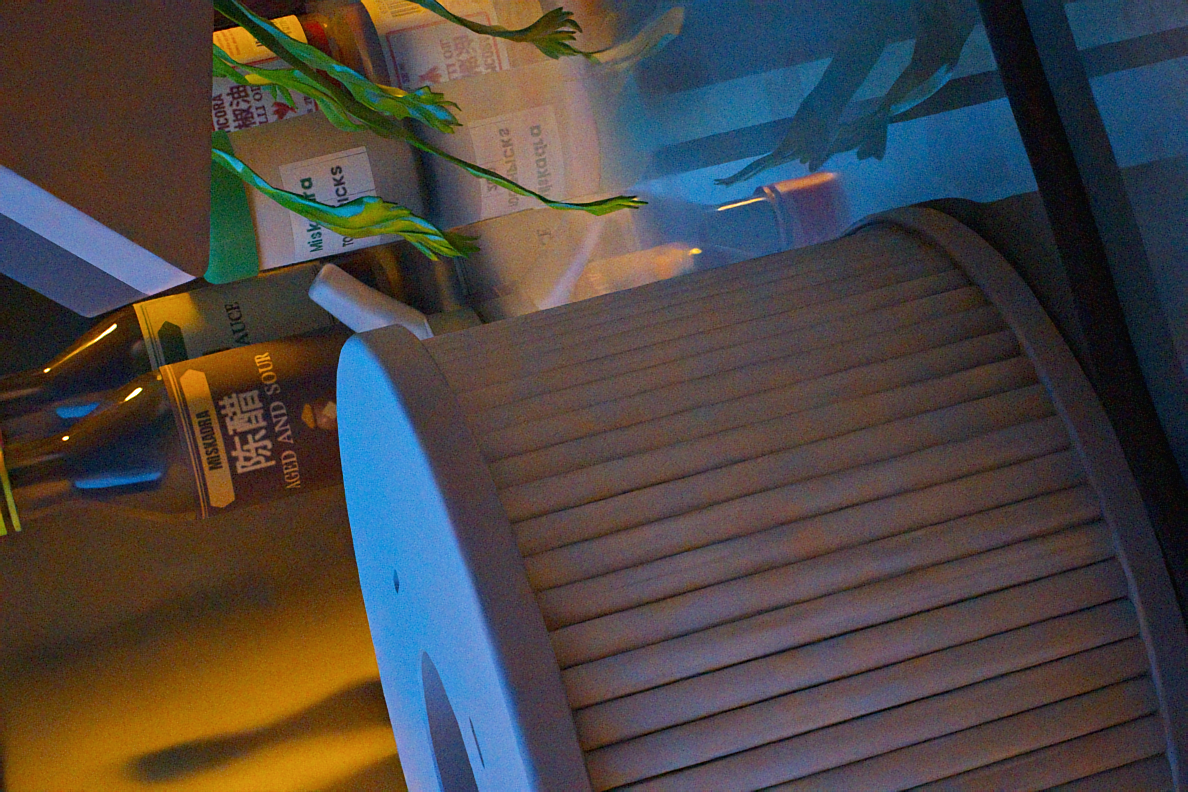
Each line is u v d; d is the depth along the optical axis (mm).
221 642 1038
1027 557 344
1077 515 348
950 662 339
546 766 324
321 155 833
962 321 367
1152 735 345
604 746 355
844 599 339
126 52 129
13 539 1256
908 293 374
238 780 886
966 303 371
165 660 1029
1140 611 343
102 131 125
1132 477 348
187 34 135
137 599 1118
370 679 962
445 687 380
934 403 356
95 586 1150
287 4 1317
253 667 1000
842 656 337
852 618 339
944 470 349
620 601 337
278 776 883
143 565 1168
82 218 122
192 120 133
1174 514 330
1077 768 343
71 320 1806
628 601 337
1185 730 343
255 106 932
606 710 331
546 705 326
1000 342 363
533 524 341
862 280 379
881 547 343
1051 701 344
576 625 335
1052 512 347
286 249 840
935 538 344
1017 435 352
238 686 982
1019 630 343
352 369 395
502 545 335
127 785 901
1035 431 353
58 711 992
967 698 339
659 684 334
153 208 127
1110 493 347
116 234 124
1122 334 337
